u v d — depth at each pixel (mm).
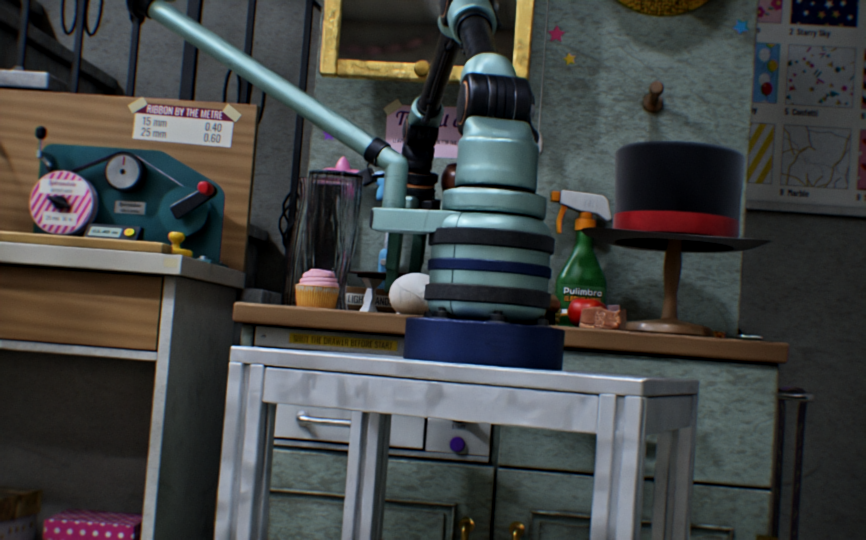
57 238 1903
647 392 1260
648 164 1858
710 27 2203
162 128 2284
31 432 2273
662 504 1557
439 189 2221
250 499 1353
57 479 2263
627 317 2181
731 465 1770
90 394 2269
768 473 1766
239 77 2362
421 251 2069
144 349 1898
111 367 2269
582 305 1929
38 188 2169
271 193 3273
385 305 2158
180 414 1971
